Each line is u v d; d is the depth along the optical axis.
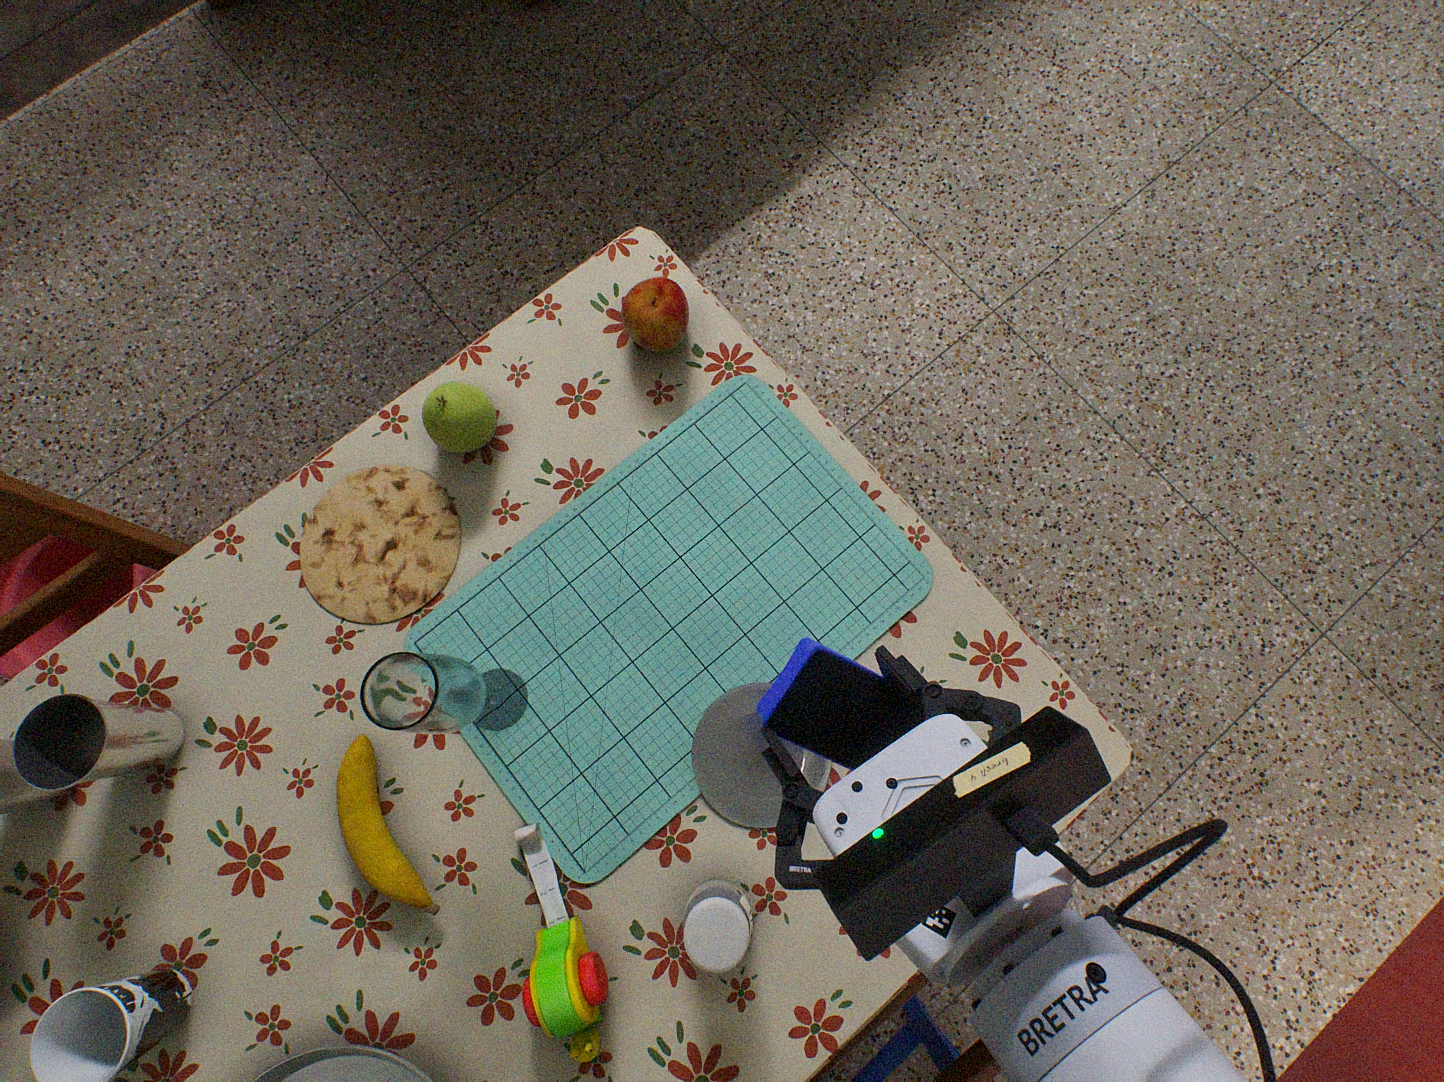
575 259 1.684
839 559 0.747
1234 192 1.712
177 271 1.683
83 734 0.670
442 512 0.760
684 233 1.697
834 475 0.767
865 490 0.766
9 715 0.720
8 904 0.682
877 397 1.604
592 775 0.702
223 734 0.715
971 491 1.556
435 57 1.810
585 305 0.815
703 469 0.769
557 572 0.746
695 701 0.717
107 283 1.678
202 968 0.669
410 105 1.779
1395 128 1.748
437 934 0.674
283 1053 0.654
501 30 1.827
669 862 0.687
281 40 1.824
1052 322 1.642
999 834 0.299
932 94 1.777
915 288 1.662
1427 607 1.496
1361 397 1.598
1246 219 1.696
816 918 0.675
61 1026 0.600
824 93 1.780
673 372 0.796
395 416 0.787
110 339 1.647
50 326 1.655
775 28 1.823
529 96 1.783
